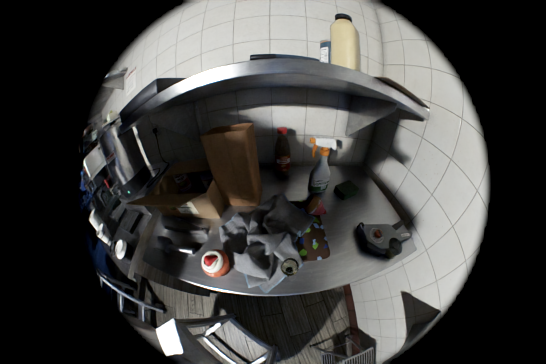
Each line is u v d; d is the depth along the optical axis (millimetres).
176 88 142
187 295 651
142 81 207
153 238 286
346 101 450
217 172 346
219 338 382
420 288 150
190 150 561
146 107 140
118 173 220
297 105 471
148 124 397
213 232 350
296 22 201
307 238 341
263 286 236
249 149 306
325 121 519
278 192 497
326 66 149
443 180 171
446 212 149
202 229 333
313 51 305
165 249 243
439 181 190
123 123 128
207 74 143
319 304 707
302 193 491
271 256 290
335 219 389
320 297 758
